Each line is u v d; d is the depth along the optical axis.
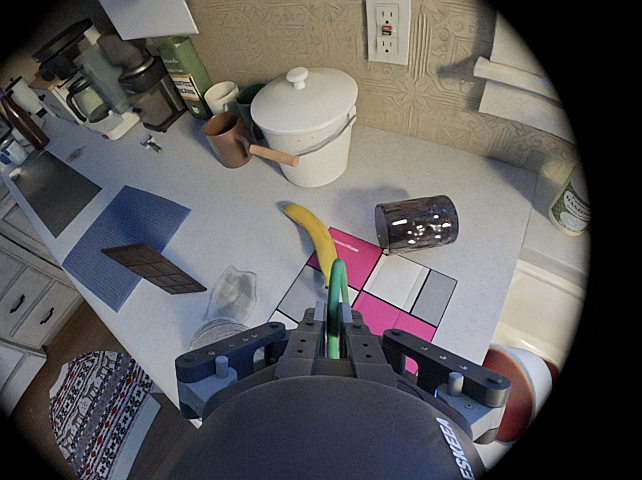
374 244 0.443
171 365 0.427
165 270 0.402
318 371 0.102
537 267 0.385
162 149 0.734
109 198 0.706
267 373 0.102
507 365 0.338
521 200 0.408
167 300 0.493
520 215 0.397
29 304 1.389
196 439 0.053
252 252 0.498
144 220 0.618
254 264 0.483
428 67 0.412
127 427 1.249
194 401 0.101
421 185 0.475
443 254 0.403
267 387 0.057
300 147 0.436
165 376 0.420
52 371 1.536
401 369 0.125
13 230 1.221
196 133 0.750
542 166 0.407
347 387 0.052
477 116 0.423
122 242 0.601
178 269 0.405
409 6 0.350
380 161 0.528
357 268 0.429
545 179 0.413
